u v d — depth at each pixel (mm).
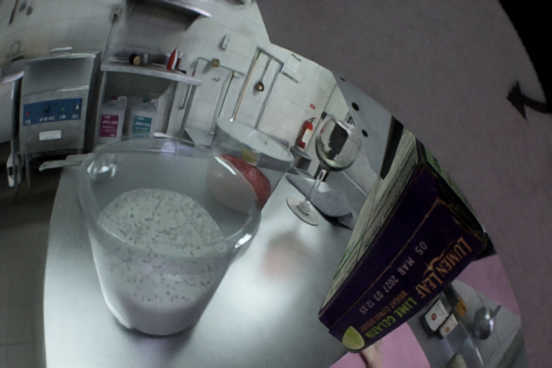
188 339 142
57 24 607
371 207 82
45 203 1014
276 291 216
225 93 2169
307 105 2918
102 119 1264
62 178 175
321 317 85
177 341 137
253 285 208
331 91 2956
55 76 681
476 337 270
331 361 181
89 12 773
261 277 221
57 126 901
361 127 54
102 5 811
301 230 333
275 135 2992
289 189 436
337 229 412
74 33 808
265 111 2624
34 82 568
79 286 122
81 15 736
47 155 1291
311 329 200
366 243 60
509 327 165
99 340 108
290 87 2553
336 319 77
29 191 962
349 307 69
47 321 90
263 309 193
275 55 2120
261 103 2510
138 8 1051
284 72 2343
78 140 1086
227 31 1665
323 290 252
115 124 1357
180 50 1576
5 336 403
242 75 2117
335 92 2926
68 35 775
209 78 1948
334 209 427
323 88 2836
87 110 1069
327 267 293
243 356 152
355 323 69
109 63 980
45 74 609
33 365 465
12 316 491
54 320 94
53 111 812
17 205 827
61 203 155
